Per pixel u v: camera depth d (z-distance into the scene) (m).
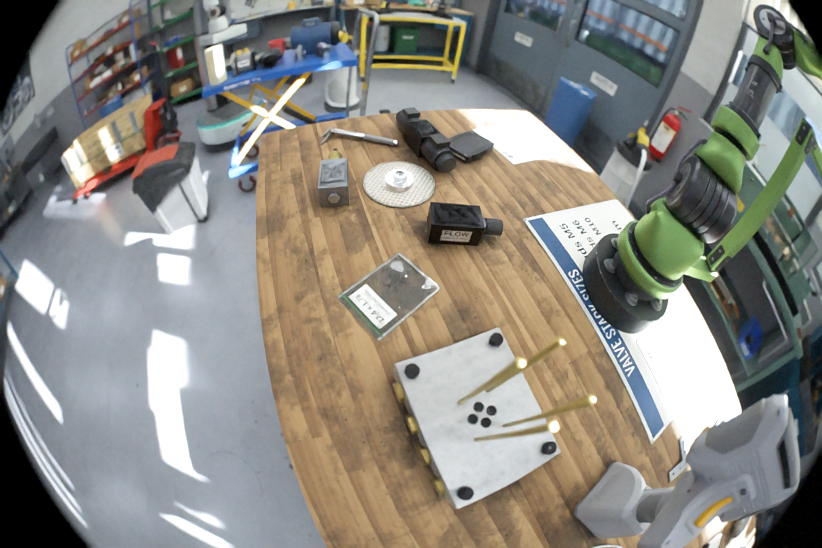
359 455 0.247
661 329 0.374
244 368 1.020
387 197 0.471
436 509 0.218
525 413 0.252
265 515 0.657
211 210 1.508
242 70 1.090
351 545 0.179
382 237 0.422
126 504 0.364
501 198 0.509
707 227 0.228
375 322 0.341
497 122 0.703
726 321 0.942
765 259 0.707
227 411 0.889
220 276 1.257
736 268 1.133
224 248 1.360
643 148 1.254
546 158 0.627
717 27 0.638
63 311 0.787
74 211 1.290
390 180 0.485
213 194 1.592
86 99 1.453
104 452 0.480
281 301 0.341
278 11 2.114
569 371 0.327
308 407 0.270
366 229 0.428
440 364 0.277
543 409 0.295
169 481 0.590
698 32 0.817
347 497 0.216
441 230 0.404
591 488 0.228
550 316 0.375
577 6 1.768
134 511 0.367
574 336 0.359
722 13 0.517
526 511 0.216
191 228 1.405
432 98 2.712
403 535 0.195
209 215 1.482
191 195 1.264
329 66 1.216
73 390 0.561
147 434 0.682
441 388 0.262
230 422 0.865
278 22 2.565
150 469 0.580
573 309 0.385
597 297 0.378
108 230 1.270
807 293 0.399
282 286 0.354
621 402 0.300
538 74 2.667
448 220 0.403
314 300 0.349
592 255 0.406
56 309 0.757
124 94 1.956
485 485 0.205
